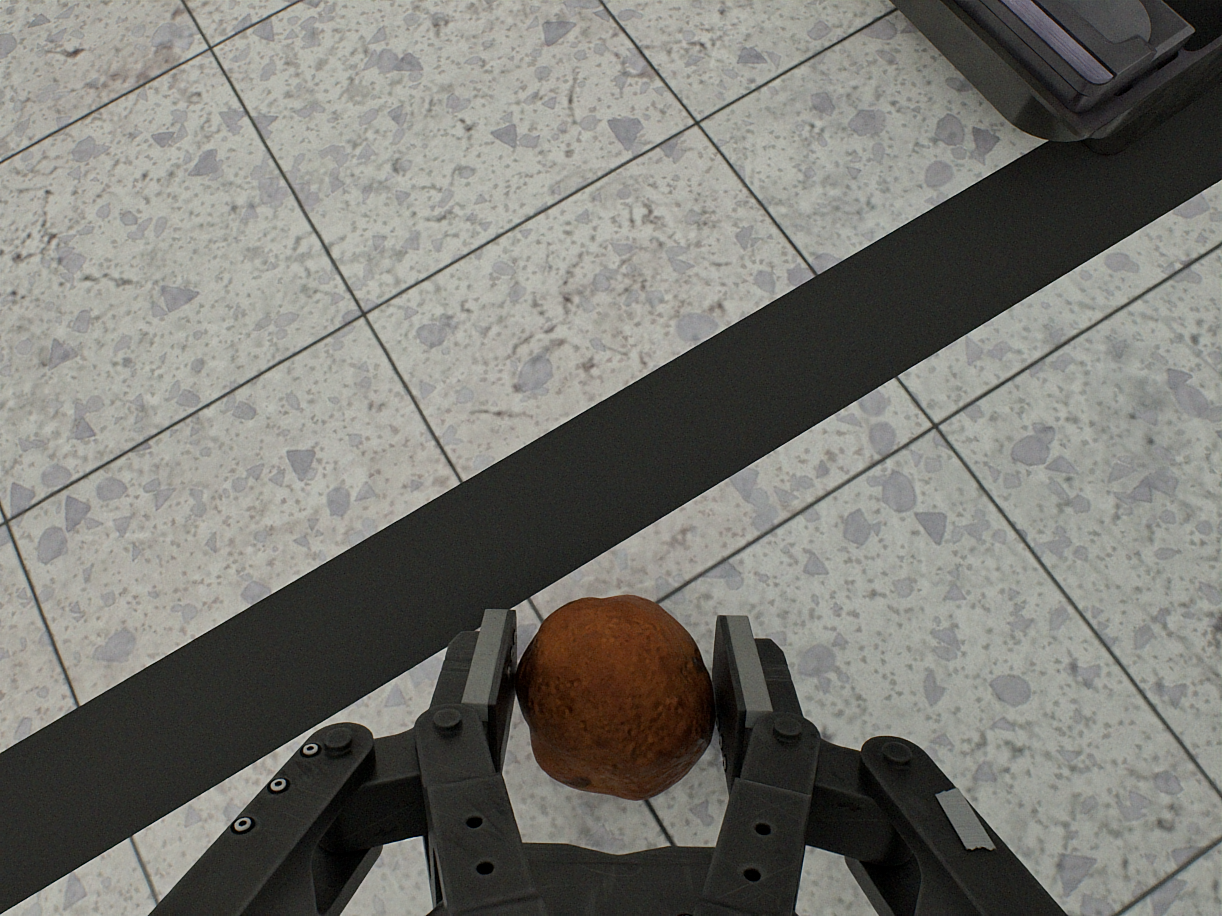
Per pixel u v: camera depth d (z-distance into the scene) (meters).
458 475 0.237
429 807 0.136
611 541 0.228
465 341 0.248
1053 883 0.198
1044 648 0.213
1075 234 0.244
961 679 0.213
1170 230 0.242
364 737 0.157
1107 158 0.250
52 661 0.230
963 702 0.211
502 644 0.187
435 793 0.137
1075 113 0.207
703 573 0.224
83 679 0.228
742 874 0.124
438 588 0.228
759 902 0.120
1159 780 0.203
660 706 0.182
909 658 0.215
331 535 0.234
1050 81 0.206
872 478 0.228
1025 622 0.215
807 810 0.136
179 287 0.260
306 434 0.243
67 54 0.289
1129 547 0.219
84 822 0.217
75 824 0.217
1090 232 0.244
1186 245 0.241
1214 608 0.213
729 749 0.178
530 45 0.276
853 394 0.235
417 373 0.246
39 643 0.232
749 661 0.183
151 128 0.277
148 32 0.289
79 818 0.218
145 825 0.216
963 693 0.212
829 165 0.256
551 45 0.275
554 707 0.184
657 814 0.209
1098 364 0.233
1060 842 0.201
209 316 0.256
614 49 0.273
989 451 0.228
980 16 0.213
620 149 0.262
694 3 0.276
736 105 0.264
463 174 0.264
